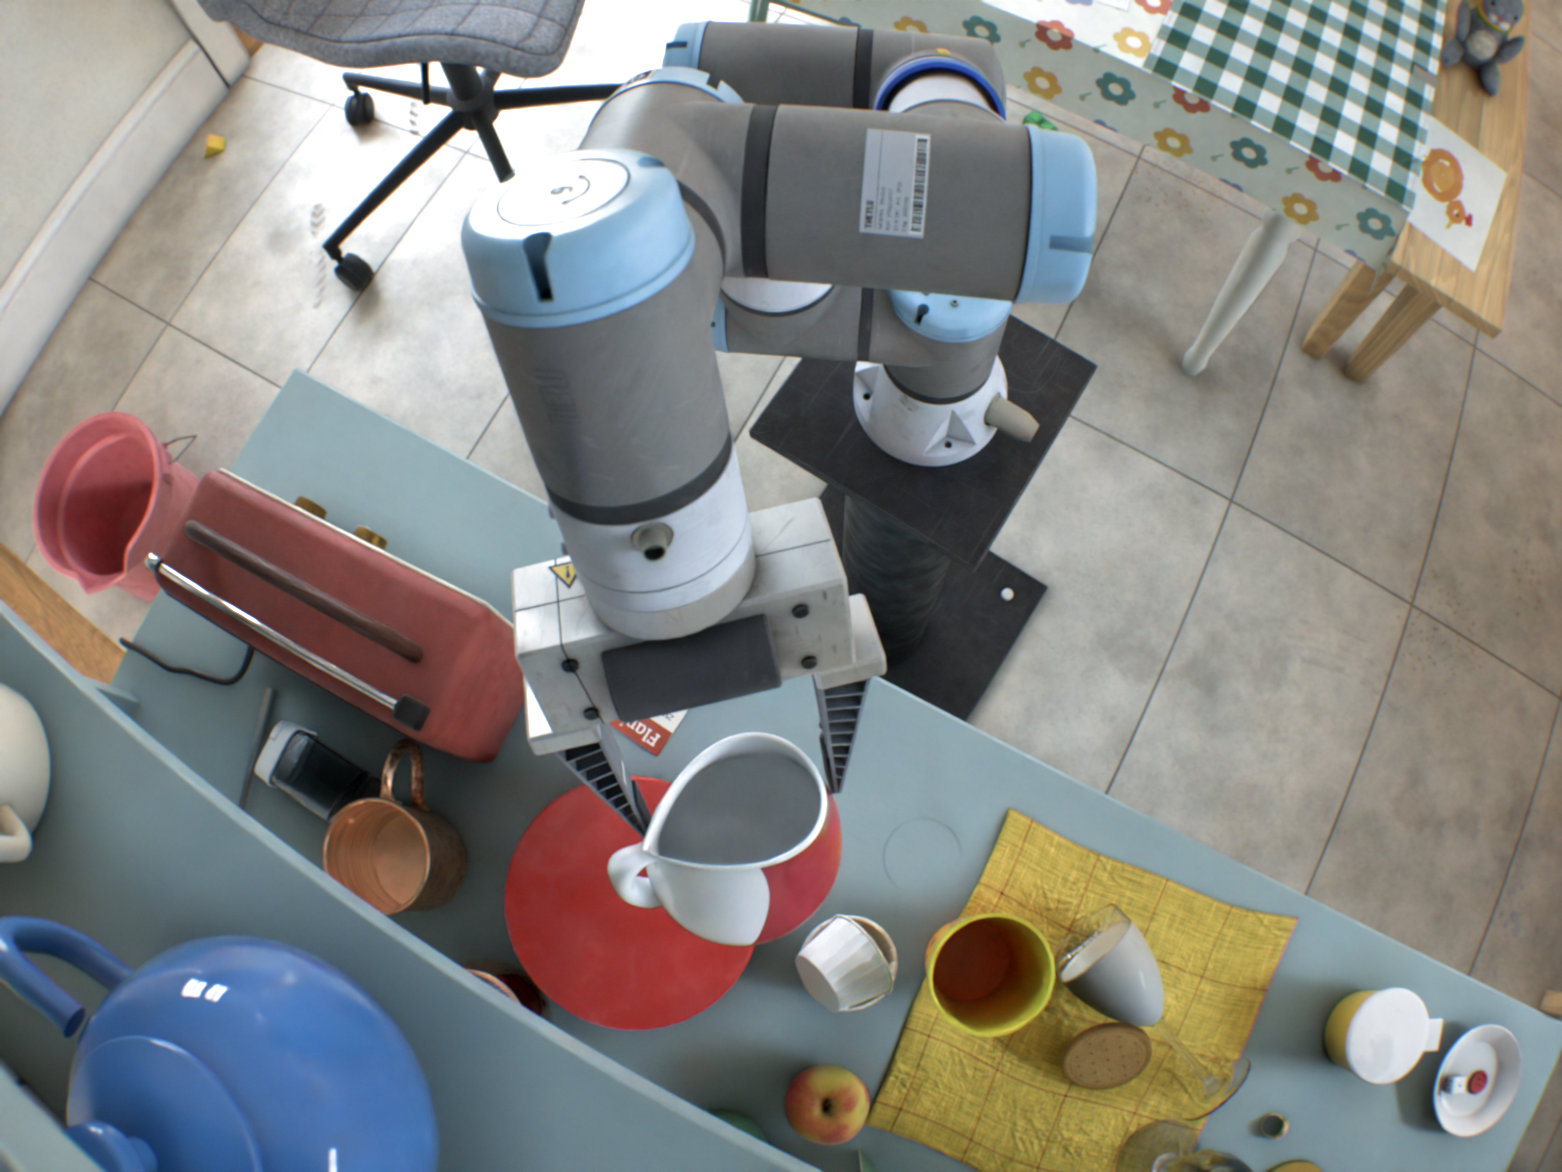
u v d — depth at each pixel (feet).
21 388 6.513
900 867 2.575
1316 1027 2.371
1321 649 5.488
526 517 2.878
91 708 1.435
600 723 1.352
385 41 4.474
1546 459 5.696
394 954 1.318
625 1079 1.265
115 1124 0.845
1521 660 5.365
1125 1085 2.376
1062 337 6.083
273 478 2.963
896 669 5.577
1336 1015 2.326
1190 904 2.490
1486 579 5.518
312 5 4.713
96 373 6.478
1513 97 4.801
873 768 2.646
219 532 2.357
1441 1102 2.244
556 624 1.262
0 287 6.009
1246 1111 2.326
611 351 0.935
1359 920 5.056
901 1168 2.361
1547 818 5.086
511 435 6.110
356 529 2.675
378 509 2.913
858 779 2.641
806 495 5.905
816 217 1.114
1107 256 6.220
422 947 1.348
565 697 1.303
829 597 1.263
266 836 1.392
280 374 6.340
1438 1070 2.292
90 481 5.704
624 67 6.833
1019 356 3.024
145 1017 0.952
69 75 5.651
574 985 2.232
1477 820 5.136
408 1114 1.055
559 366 0.942
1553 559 5.515
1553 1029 2.273
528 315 0.905
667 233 0.909
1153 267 6.185
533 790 2.678
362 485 2.936
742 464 5.975
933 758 2.643
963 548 2.879
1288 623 5.543
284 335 6.419
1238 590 5.613
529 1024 1.287
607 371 0.948
